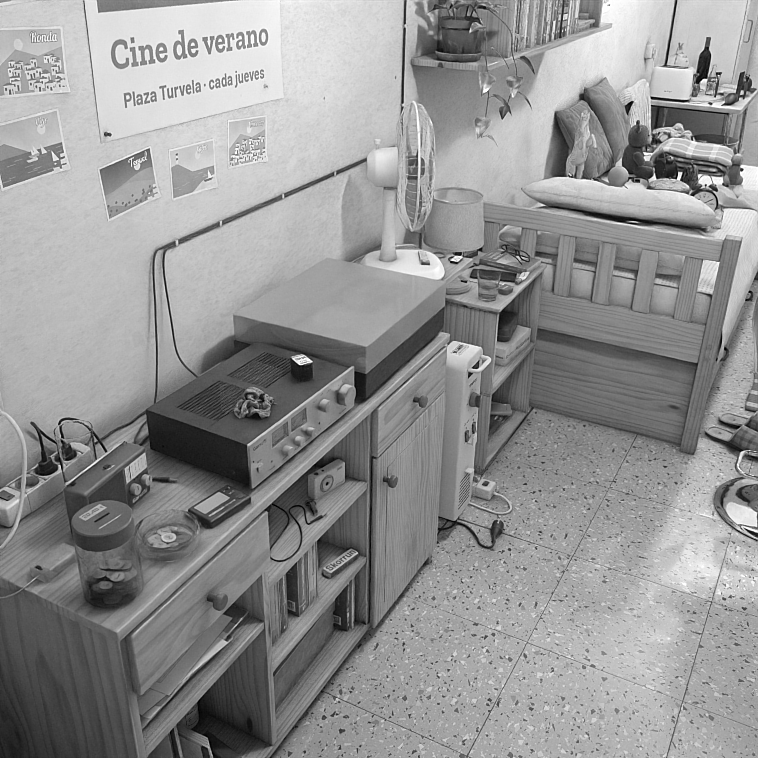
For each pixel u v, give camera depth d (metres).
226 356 2.110
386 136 2.569
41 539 1.475
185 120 1.779
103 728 1.455
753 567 2.576
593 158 3.987
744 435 3.115
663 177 3.985
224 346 2.093
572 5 3.130
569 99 4.095
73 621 1.357
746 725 2.071
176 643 1.431
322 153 2.278
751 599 2.455
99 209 1.631
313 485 1.937
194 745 1.691
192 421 1.626
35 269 1.530
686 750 2.005
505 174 3.559
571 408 3.312
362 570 2.152
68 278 1.603
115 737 1.448
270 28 1.957
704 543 2.671
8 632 1.476
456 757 1.977
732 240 2.743
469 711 2.091
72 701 1.468
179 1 1.685
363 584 2.171
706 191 3.519
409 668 2.207
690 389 3.056
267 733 1.889
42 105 1.461
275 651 1.849
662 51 5.648
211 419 1.634
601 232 2.941
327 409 1.736
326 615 2.122
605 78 4.505
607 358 3.157
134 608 1.334
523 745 2.009
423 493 2.319
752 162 6.299
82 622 1.326
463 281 2.790
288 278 2.276
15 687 1.549
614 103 4.341
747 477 2.653
